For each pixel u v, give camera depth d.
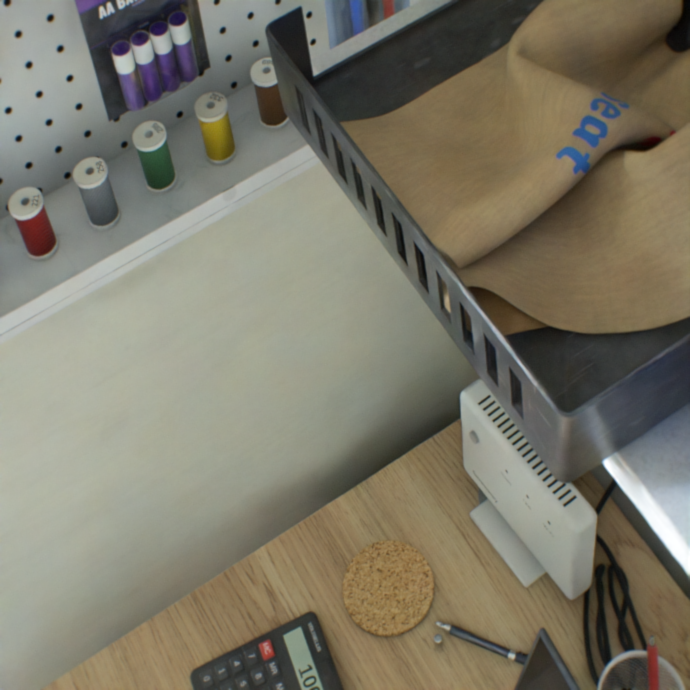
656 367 0.653
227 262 1.207
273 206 1.195
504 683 1.303
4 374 1.139
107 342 1.185
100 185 0.957
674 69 0.821
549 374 0.727
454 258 0.727
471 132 0.828
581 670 1.301
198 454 1.362
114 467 1.300
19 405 1.173
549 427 0.660
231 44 1.023
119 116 1.007
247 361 1.312
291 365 1.356
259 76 0.994
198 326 1.240
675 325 0.736
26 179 0.995
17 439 1.199
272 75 0.993
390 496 1.437
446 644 1.333
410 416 1.543
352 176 0.785
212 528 1.460
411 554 1.387
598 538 1.366
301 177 1.192
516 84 0.784
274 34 0.829
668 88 0.820
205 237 1.172
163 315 1.204
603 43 0.810
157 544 1.421
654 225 0.738
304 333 1.335
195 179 1.005
